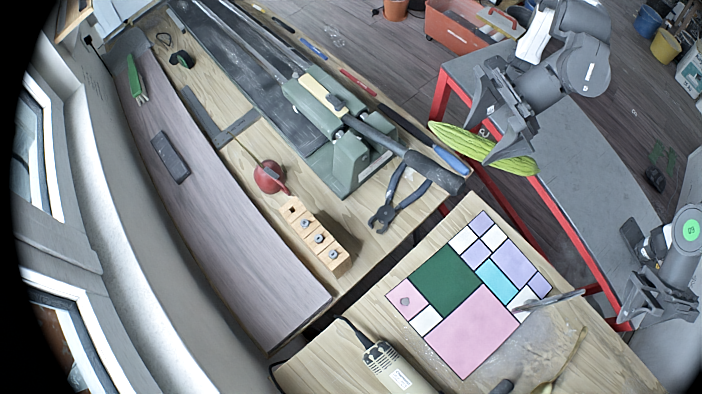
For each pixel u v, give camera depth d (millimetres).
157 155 823
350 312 623
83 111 576
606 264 672
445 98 1029
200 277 747
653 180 1722
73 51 607
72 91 605
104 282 416
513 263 666
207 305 646
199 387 365
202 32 1039
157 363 371
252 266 708
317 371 568
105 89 887
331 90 767
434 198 830
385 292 642
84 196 482
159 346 384
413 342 600
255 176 780
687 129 1989
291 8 2296
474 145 473
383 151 777
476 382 562
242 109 934
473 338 599
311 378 561
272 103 889
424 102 1910
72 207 417
